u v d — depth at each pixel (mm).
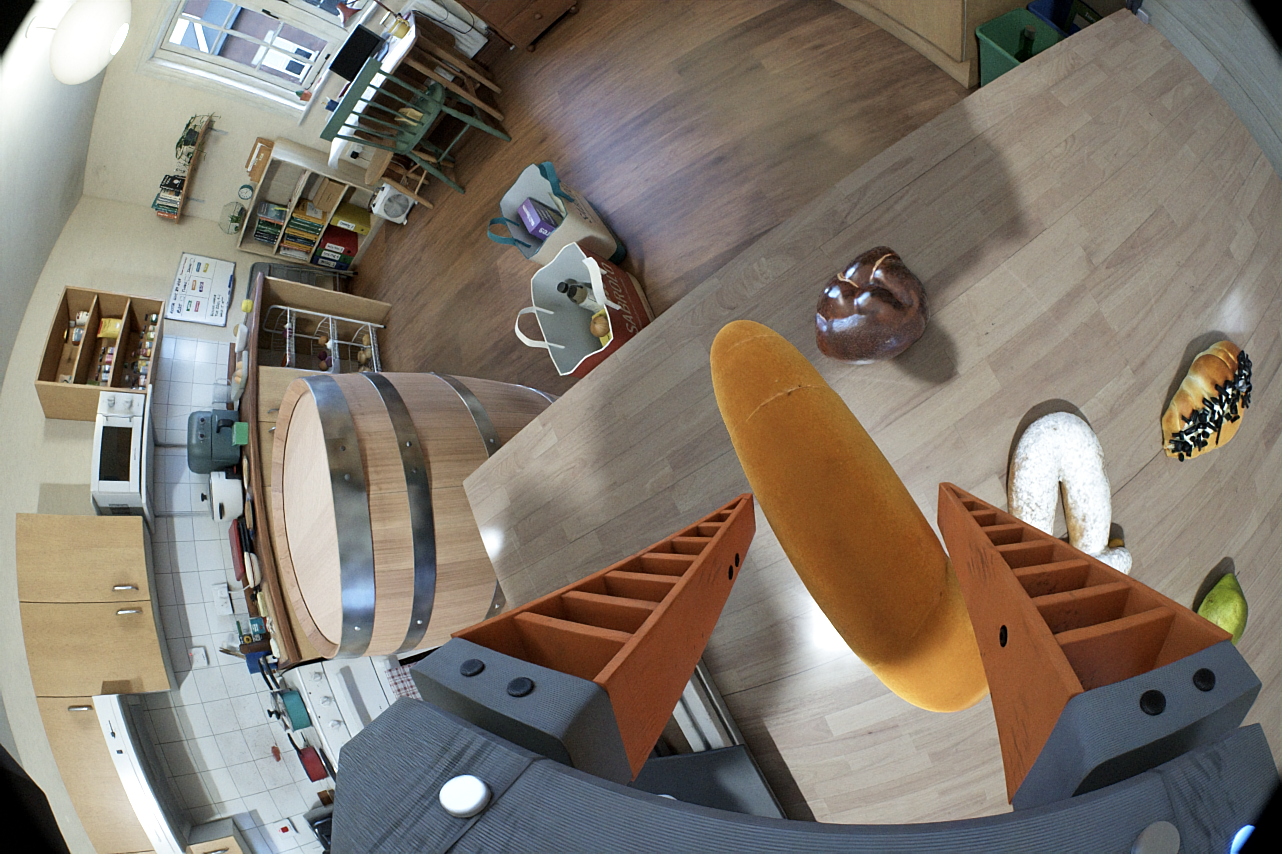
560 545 510
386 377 780
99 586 552
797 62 1115
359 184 2197
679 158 1344
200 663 927
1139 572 184
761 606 381
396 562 597
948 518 105
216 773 690
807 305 374
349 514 547
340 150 1477
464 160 2071
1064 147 224
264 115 1497
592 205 1488
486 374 1779
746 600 389
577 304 1344
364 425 629
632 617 81
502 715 50
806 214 375
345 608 530
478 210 1925
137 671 552
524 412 962
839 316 320
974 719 255
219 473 1281
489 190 1896
